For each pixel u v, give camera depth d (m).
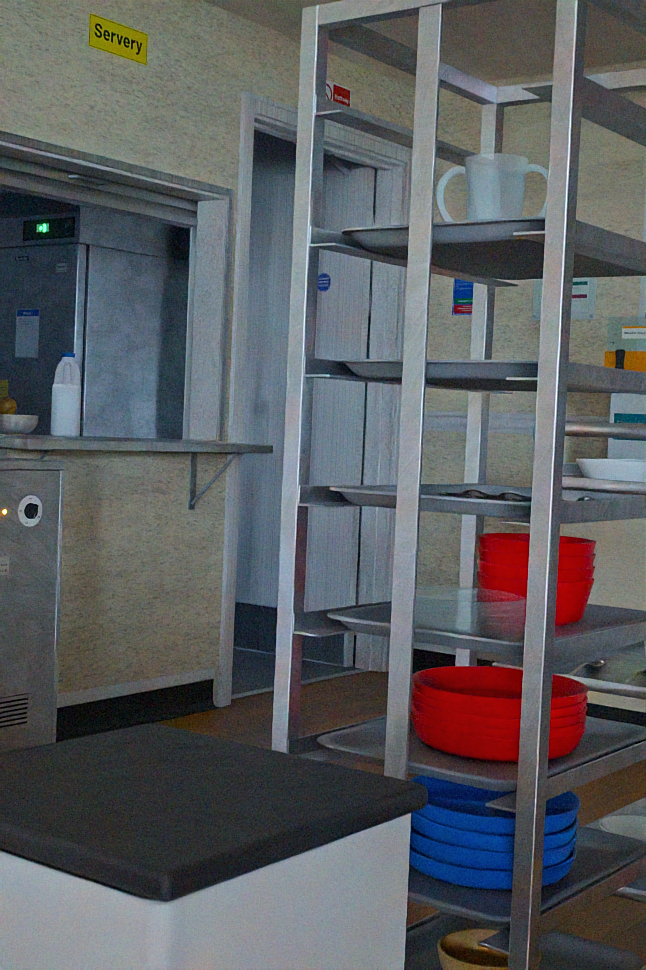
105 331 5.732
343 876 1.212
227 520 4.669
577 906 1.645
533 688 1.488
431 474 5.470
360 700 4.918
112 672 4.297
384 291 5.461
